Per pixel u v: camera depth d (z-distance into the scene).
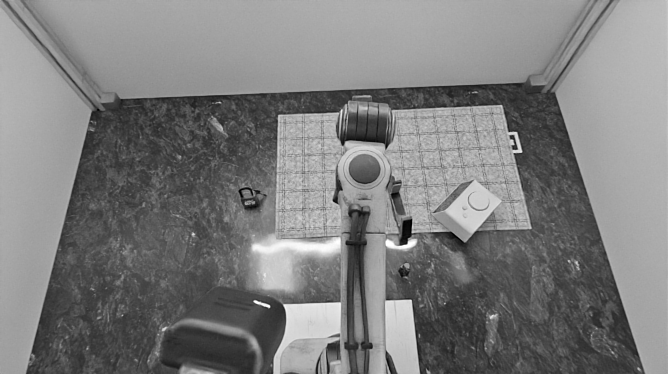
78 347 0.968
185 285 1.023
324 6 0.989
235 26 1.034
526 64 1.188
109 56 1.109
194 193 1.128
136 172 1.159
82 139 1.197
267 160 1.166
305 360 0.765
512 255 1.037
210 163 1.166
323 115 1.220
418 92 1.253
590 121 1.078
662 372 0.869
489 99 1.236
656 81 0.855
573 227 1.064
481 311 0.983
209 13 0.996
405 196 1.106
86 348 0.967
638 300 0.931
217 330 0.267
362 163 0.382
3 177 0.905
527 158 1.151
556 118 1.203
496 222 1.070
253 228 1.082
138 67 1.149
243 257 1.050
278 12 1.000
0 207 0.894
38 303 0.996
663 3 0.830
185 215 1.101
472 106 1.227
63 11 0.978
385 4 0.990
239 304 0.302
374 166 0.381
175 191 1.132
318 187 1.123
